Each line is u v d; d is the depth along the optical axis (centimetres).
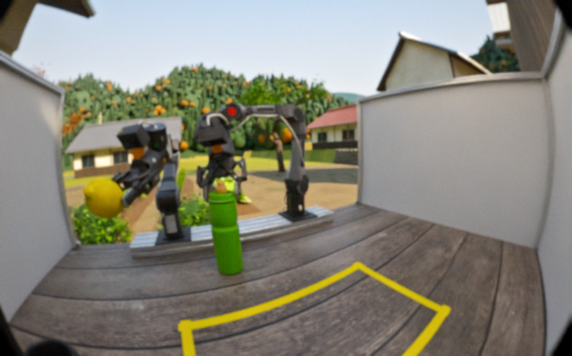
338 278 41.8
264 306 33.5
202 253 54.5
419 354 16.2
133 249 45.4
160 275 40.1
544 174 21.0
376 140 93.5
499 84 33.0
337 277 42.3
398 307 28.4
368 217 82.6
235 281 41.8
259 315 30.9
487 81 37.4
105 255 42.6
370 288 36.3
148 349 17.9
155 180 33.5
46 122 28.1
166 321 25.6
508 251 29.5
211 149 48.6
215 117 51.0
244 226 68.2
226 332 25.9
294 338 25.1
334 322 28.1
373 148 95.9
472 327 15.6
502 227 37.0
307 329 27.1
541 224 20.6
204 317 28.9
